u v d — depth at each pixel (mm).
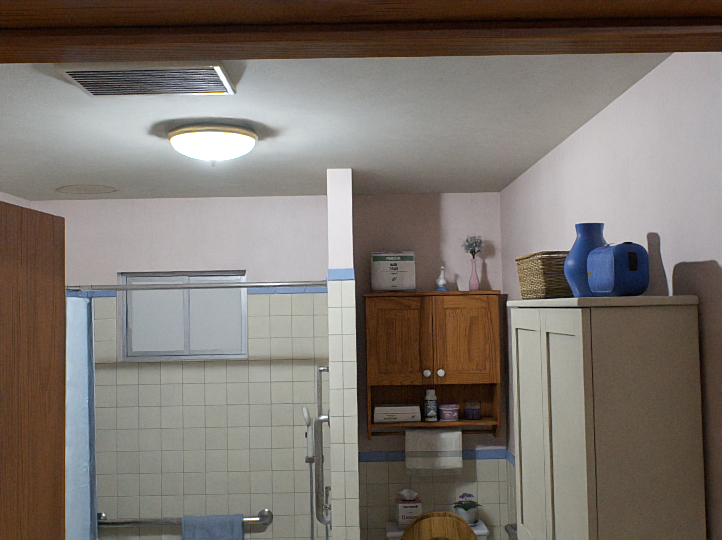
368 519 4132
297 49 486
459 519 3894
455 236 4211
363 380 4171
